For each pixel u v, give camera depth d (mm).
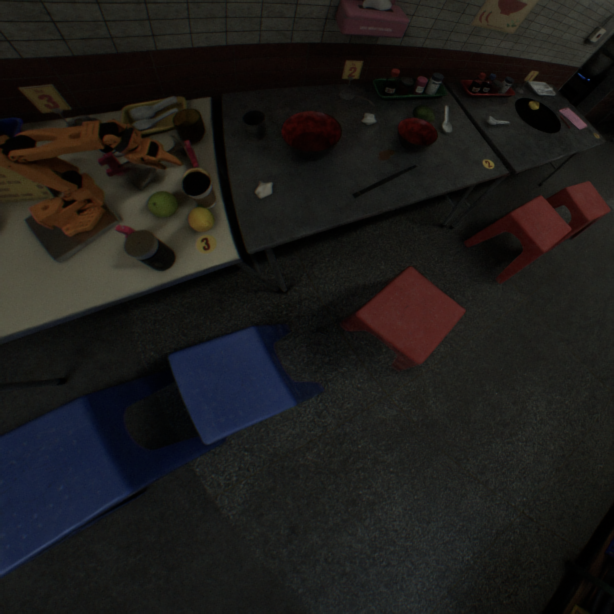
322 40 710
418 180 856
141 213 275
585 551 534
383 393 815
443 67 1224
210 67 478
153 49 308
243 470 302
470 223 1691
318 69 791
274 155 592
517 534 538
